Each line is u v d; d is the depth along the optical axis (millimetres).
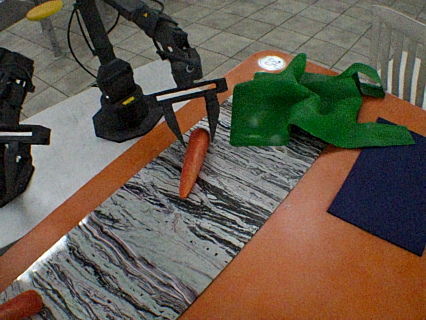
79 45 2749
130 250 572
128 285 527
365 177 638
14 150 471
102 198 657
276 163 681
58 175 905
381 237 548
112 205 640
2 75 481
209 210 619
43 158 956
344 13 2837
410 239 534
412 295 468
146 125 1000
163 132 771
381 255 527
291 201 622
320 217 593
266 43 2486
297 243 562
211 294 514
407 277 491
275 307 490
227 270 540
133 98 971
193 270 541
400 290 478
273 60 939
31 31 3171
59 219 628
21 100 509
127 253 568
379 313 458
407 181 620
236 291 514
